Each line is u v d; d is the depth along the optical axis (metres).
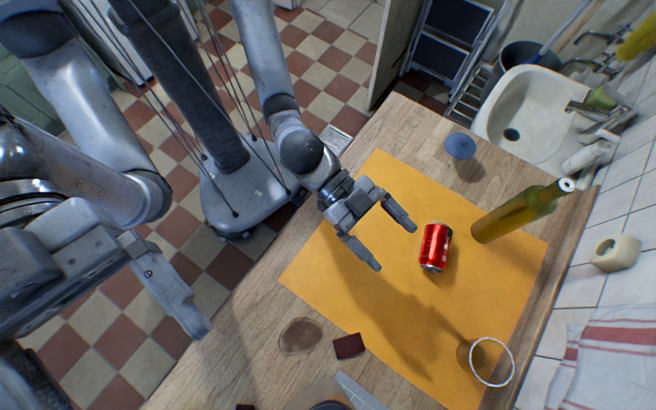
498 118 1.068
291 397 0.619
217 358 0.645
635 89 0.889
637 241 0.530
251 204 1.451
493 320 0.675
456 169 0.819
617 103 0.912
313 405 0.412
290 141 0.465
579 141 0.896
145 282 0.206
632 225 0.574
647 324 0.332
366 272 0.714
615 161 0.758
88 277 0.205
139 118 1.964
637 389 0.307
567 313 0.592
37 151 0.227
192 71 0.958
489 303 0.689
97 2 1.562
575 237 0.704
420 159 0.830
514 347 0.656
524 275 0.713
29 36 0.499
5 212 0.185
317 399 0.436
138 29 0.764
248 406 0.612
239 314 0.678
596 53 1.432
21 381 0.180
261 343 0.656
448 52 1.733
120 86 2.004
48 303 0.201
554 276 0.687
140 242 0.209
